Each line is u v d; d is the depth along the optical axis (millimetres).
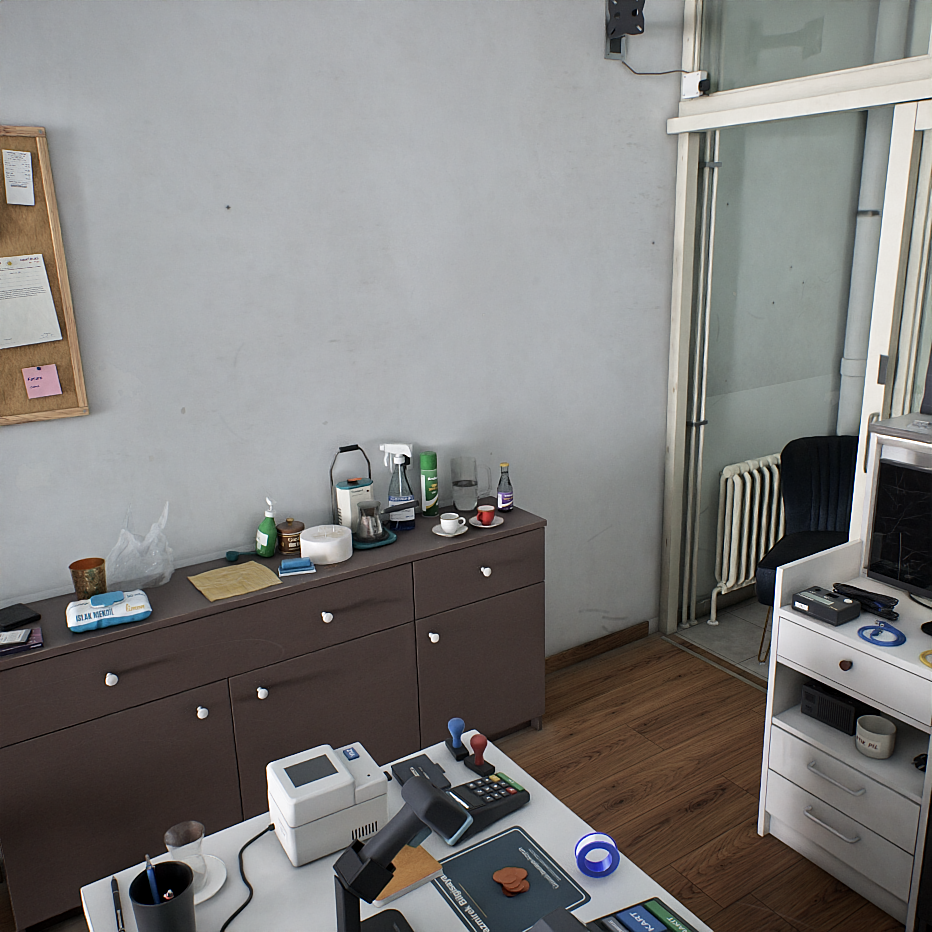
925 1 3524
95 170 2153
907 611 2254
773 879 2332
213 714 2299
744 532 3693
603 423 3285
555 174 2914
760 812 2479
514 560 2764
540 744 2947
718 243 3413
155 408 2356
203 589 2320
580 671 3411
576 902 1301
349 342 2630
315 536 2506
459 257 2778
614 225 3103
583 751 2902
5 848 2078
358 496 2657
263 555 2527
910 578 2207
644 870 2373
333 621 2441
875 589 2388
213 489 2496
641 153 3099
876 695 2093
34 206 2089
